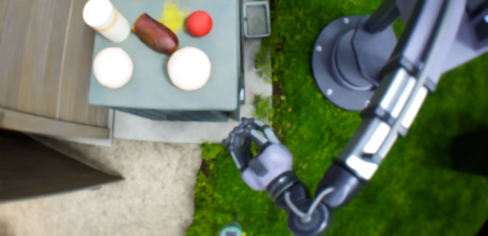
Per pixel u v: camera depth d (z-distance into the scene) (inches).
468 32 21.86
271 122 55.33
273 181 18.62
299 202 16.56
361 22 53.58
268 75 59.03
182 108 31.59
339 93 54.17
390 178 47.68
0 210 56.88
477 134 36.19
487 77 48.39
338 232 45.82
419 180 45.72
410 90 16.67
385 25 48.93
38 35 39.28
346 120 53.83
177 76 29.20
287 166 19.34
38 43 39.22
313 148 53.29
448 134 46.54
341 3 61.20
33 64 37.84
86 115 51.66
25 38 36.29
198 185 53.30
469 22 21.68
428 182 44.84
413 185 45.72
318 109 55.64
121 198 55.29
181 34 34.13
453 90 50.17
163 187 55.06
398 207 44.87
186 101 31.62
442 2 17.74
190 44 33.59
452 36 16.79
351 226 45.54
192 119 48.50
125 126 60.03
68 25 47.29
